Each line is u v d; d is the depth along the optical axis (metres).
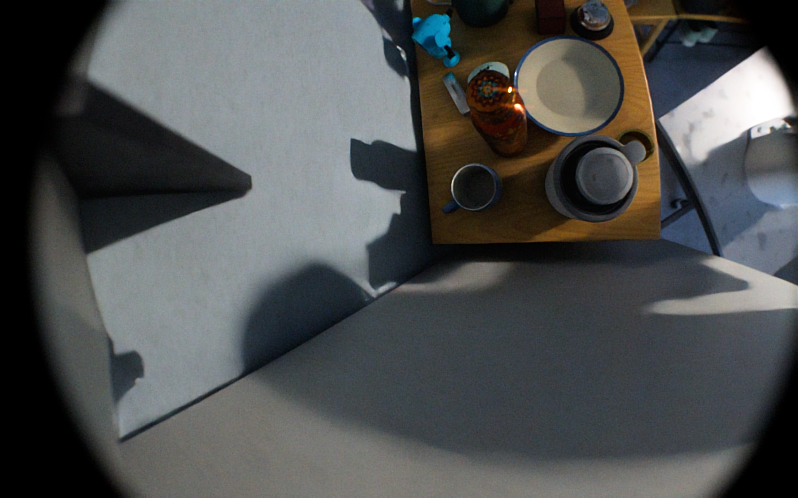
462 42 0.423
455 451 0.100
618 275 0.319
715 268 0.257
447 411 0.130
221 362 0.160
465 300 0.309
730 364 0.093
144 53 0.095
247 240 0.193
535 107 0.382
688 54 0.710
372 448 0.105
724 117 0.261
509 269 0.433
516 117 0.269
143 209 0.114
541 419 0.111
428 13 0.438
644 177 0.329
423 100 0.482
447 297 0.327
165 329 0.124
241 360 0.177
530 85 0.379
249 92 0.183
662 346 0.141
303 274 0.251
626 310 0.212
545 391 0.133
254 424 0.114
